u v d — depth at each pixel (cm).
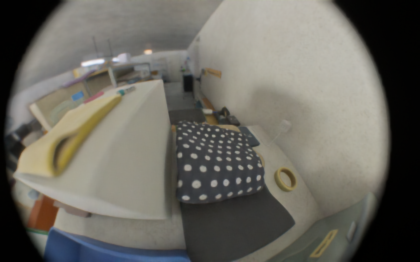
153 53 448.4
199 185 16.9
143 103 13.1
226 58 77.6
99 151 5.9
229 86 84.3
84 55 107.4
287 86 30.5
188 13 73.6
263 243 12.2
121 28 76.4
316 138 21.8
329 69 11.8
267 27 26.8
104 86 83.9
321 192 18.2
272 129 44.2
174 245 16.5
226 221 17.9
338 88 11.1
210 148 27.0
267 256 12.6
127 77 94.9
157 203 14.0
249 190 20.7
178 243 16.9
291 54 23.0
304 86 22.9
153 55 457.0
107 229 15.9
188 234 15.0
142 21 76.3
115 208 5.3
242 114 71.3
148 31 118.4
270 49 31.8
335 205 11.8
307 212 17.9
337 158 14.1
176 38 197.2
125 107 11.7
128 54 285.8
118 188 6.2
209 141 31.7
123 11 42.2
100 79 75.0
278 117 39.2
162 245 16.2
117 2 27.0
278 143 41.0
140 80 129.0
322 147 19.6
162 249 15.4
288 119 33.7
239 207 21.0
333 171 15.0
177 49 405.4
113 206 5.1
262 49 36.5
